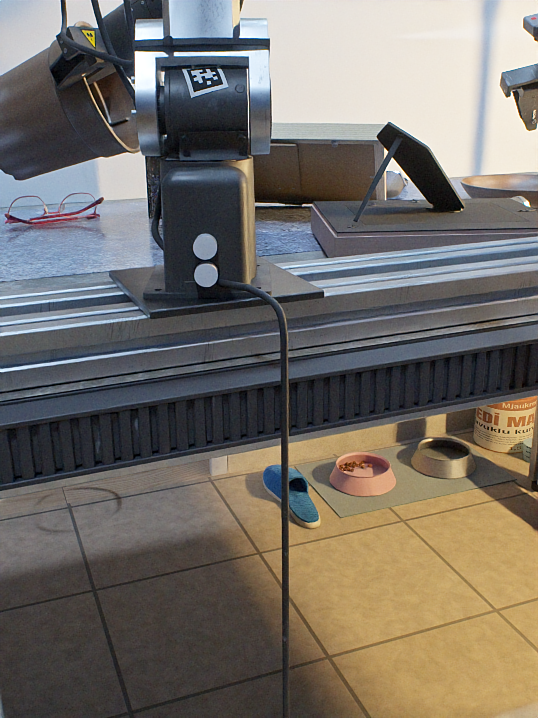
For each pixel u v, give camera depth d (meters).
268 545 1.649
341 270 0.669
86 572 1.566
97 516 1.764
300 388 0.558
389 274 0.646
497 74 1.518
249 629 1.401
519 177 1.335
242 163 0.562
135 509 1.790
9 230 1.062
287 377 0.532
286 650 0.605
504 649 1.346
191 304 0.546
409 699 1.241
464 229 0.826
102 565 1.588
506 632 1.386
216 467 1.930
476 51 1.486
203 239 0.539
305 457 2.014
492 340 0.623
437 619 1.421
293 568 1.571
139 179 1.318
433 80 1.470
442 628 1.398
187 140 0.545
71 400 0.517
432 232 0.824
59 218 1.146
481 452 2.040
